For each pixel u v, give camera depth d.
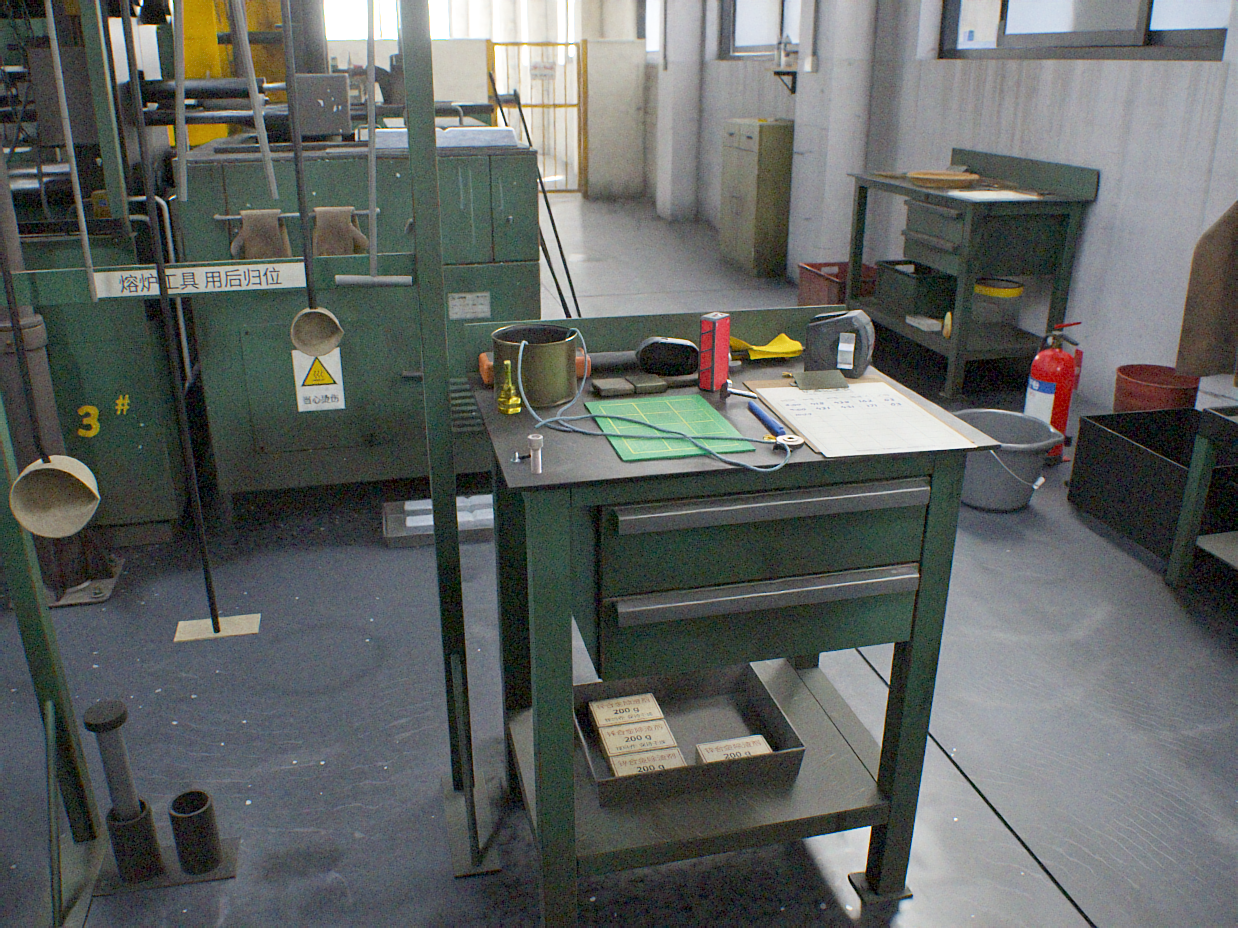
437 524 1.699
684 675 1.827
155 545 2.877
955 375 4.172
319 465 3.005
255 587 2.650
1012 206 3.962
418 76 1.447
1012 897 1.654
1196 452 2.545
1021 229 4.066
